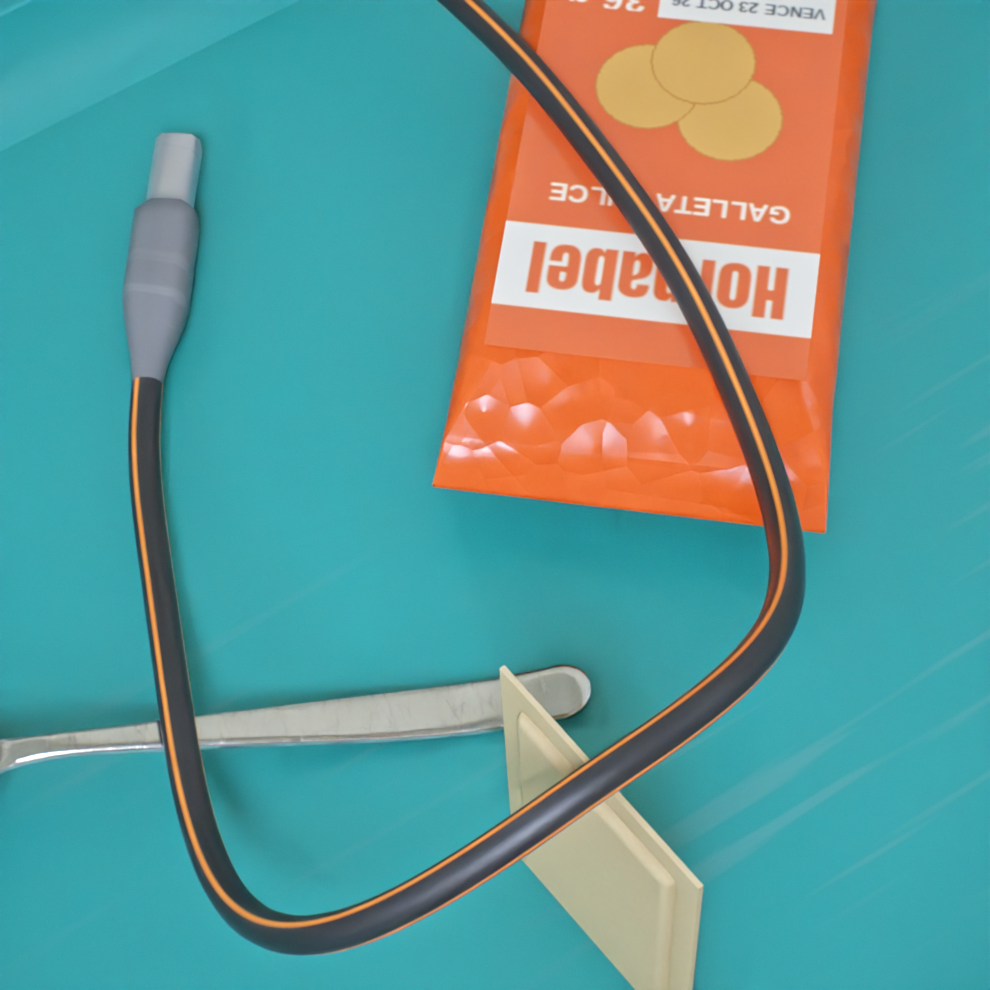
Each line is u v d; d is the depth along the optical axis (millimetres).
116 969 390
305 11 479
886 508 424
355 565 422
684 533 423
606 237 422
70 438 436
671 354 410
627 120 433
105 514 428
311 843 399
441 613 417
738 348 410
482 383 415
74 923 394
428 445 433
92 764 406
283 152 463
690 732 332
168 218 444
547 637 414
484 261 424
